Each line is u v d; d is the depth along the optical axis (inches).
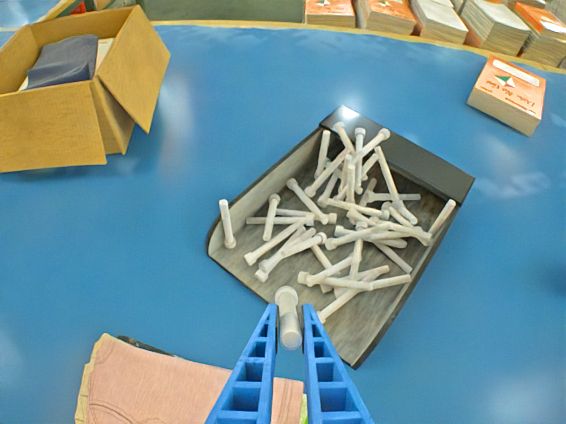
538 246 20.83
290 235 20.50
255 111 27.67
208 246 18.93
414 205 22.13
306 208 21.70
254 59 32.55
